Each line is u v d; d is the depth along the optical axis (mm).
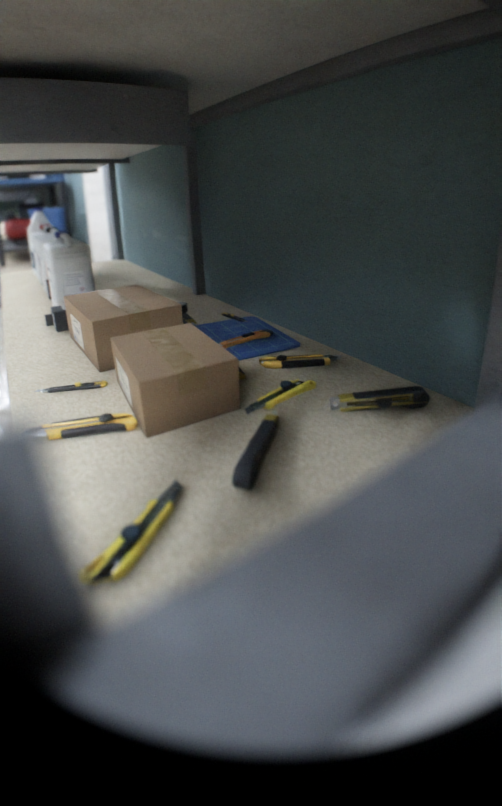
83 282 1264
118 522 452
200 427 652
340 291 978
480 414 238
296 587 132
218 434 633
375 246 864
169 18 569
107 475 535
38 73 770
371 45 690
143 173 1990
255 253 1265
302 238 1061
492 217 646
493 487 176
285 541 152
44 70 756
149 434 622
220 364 662
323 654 108
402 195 784
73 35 598
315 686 99
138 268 2122
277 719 90
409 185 766
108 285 1722
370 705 92
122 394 763
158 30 612
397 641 111
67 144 849
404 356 853
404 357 854
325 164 941
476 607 120
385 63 687
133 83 914
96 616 116
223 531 443
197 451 590
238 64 811
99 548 413
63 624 110
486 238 662
